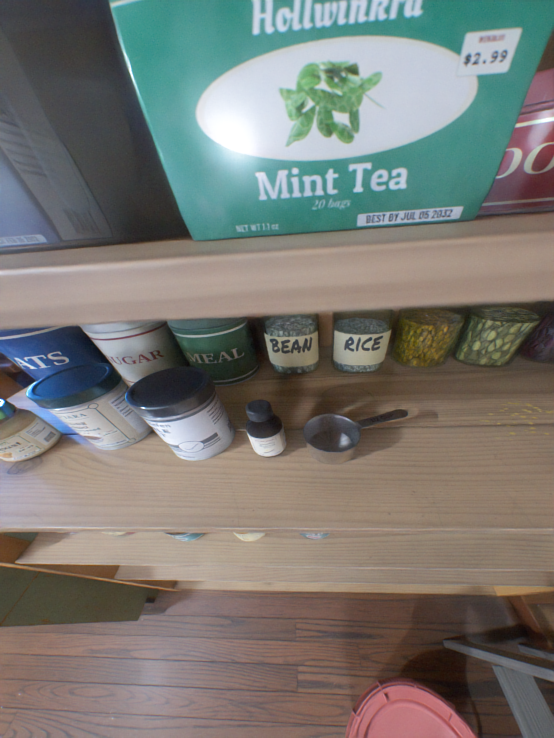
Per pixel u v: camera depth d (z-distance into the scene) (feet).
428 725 1.824
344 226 0.365
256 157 0.308
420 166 0.315
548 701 2.249
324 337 1.743
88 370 0.954
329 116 0.282
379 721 1.852
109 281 0.183
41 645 2.780
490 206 0.613
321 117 0.283
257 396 1.302
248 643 2.688
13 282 0.185
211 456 0.968
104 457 1.009
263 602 2.973
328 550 1.376
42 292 0.191
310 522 0.737
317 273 0.176
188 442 0.869
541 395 1.160
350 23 0.238
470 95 0.272
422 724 1.829
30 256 0.326
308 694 2.370
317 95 0.271
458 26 0.240
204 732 2.229
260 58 0.253
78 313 0.204
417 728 1.816
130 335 1.209
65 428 1.181
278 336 1.275
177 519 0.771
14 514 0.821
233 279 0.181
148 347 1.292
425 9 0.233
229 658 2.603
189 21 0.237
